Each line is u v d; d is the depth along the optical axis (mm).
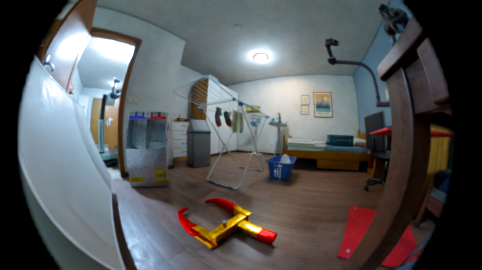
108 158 1305
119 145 1094
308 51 1866
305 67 2535
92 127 2536
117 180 989
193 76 3063
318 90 2769
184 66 2741
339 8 557
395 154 89
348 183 1091
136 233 414
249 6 1015
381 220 80
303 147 1984
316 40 1460
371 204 540
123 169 1132
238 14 1192
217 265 348
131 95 1182
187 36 1633
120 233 352
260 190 1206
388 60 61
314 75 2774
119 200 655
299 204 868
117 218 455
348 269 86
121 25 664
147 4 643
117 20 561
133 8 587
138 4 564
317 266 264
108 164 1301
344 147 1618
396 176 77
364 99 1762
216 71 3208
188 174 1621
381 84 975
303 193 1060
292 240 486
